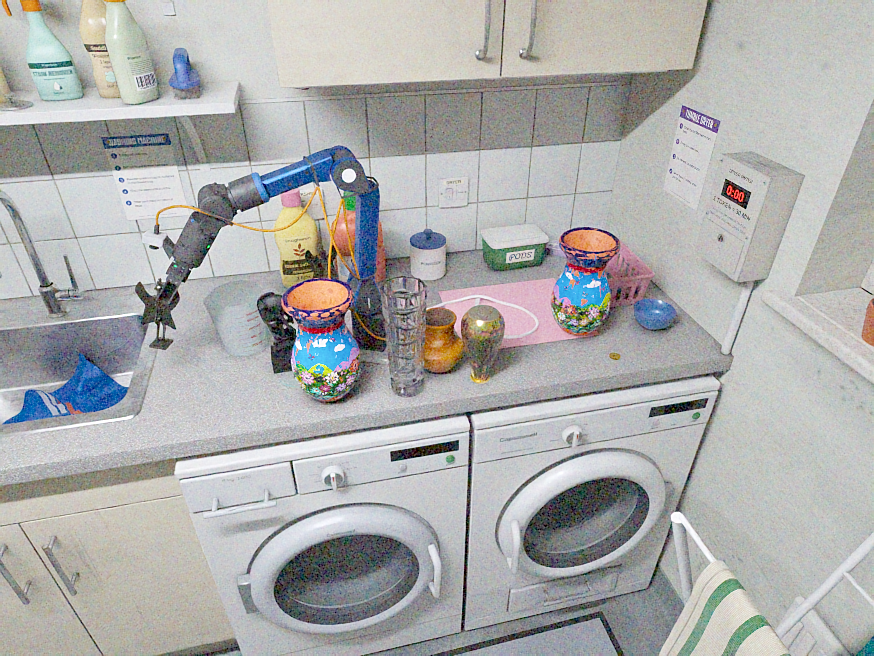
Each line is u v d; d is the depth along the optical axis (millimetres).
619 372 1284
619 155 1711
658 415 1356
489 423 1244
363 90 1456
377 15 1095
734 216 1171
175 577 1370
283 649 1540
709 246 1255
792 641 1173
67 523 1203
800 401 1163
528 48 1155
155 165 1434
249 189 1066
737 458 1371
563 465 1364
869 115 950
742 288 1248
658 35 1238
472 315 1169
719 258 1229
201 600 1438
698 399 1358
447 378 1265
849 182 1018
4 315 1464
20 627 1342
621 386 1302
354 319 1306
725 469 1420
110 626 1413
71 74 1193
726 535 1449
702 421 1408
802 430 1168
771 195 1089
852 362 984
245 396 1214
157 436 1116
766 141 1163
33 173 1384
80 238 1492
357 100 1462
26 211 1427
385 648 1660
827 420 1105
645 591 1833
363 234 1190
